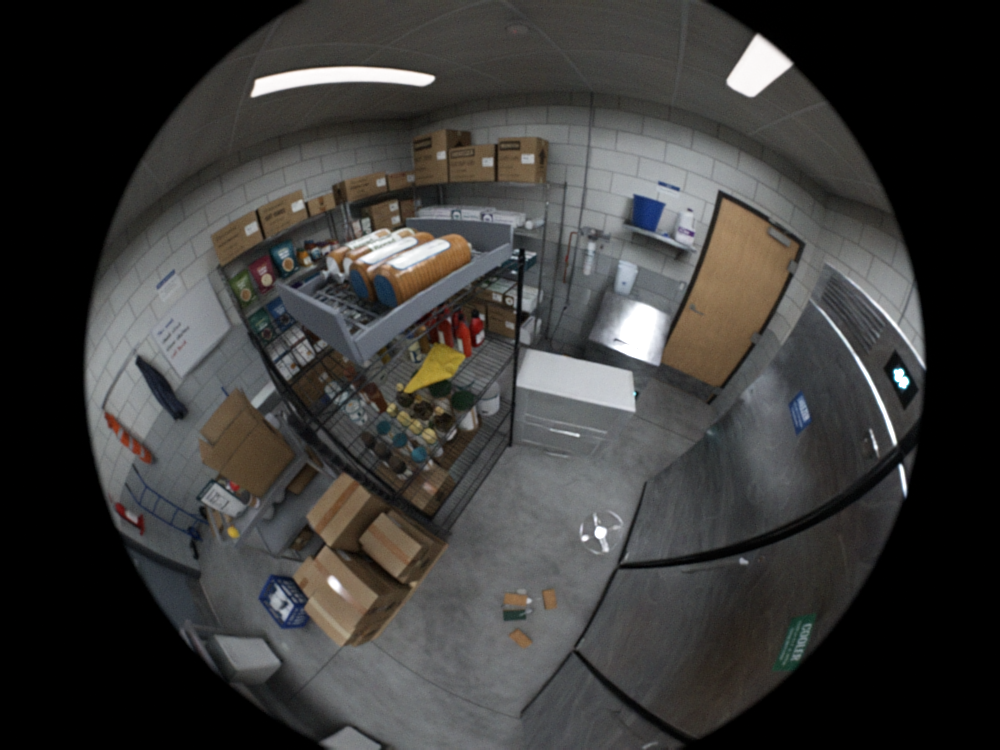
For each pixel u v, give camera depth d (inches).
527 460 74.72
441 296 23.33
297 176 46.59
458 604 42.75
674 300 73.62
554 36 13.01
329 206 55.13
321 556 29.99
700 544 24.34
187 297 27.23
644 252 69.66
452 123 64.91
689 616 14.42
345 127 48.52
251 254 46.33
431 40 13.22
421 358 42.64
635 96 32.50
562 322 108.47
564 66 25.06
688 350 81.48
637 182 54.99
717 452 34.06
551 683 22.12
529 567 51.11
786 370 20.05
